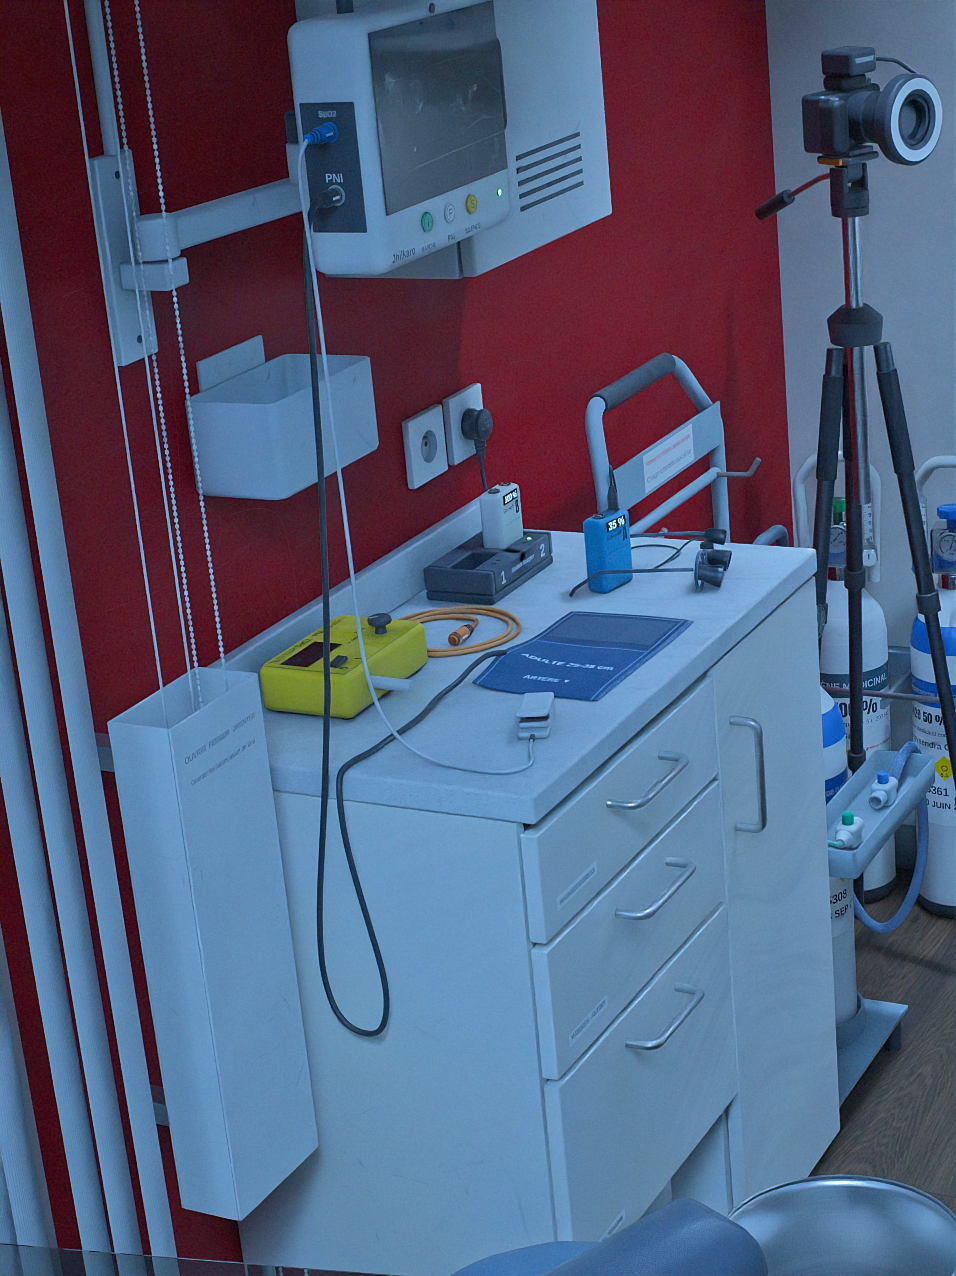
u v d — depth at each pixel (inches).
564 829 93.94
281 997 95.89
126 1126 99.78
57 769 84.90
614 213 131.67
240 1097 93.84
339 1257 104.00
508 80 104.07
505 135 104.24
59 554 83.90
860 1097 136.72
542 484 126.70
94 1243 88.38
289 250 103.91
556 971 94.35
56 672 93.12
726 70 143.51
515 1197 98.26
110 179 91.70
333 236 89.88
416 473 114.01
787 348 154.96
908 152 130.01
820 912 120.48
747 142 147.17
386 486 112.69
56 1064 85.35
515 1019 95.16
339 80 87.55
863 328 135.44
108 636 94.88
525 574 114.54
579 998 96.41
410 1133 99.71
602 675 101.89
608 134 130.24
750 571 113.29
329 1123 101.62
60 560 83.99
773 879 114.34
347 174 88.66
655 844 101.81
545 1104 96.02
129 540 95.57
